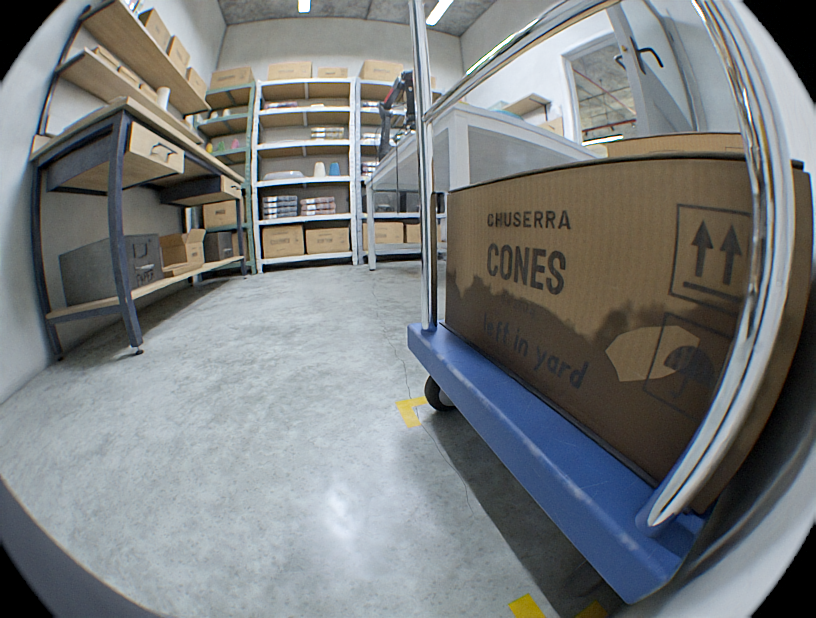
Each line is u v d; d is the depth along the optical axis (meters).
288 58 2.031
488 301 0.299
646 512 0.079
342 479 0.317
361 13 1.933
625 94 2.723
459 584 0.172
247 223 2.175
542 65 1.532
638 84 0.388
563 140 0.828
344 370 0.617
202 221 2.262
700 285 0.085
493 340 0.297
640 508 0.089
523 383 0.246
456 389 0.281
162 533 0.168
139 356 0.623
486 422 0.226
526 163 1.232
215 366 0.609
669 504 0.066
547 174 0.186
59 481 0.129
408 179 1.870
